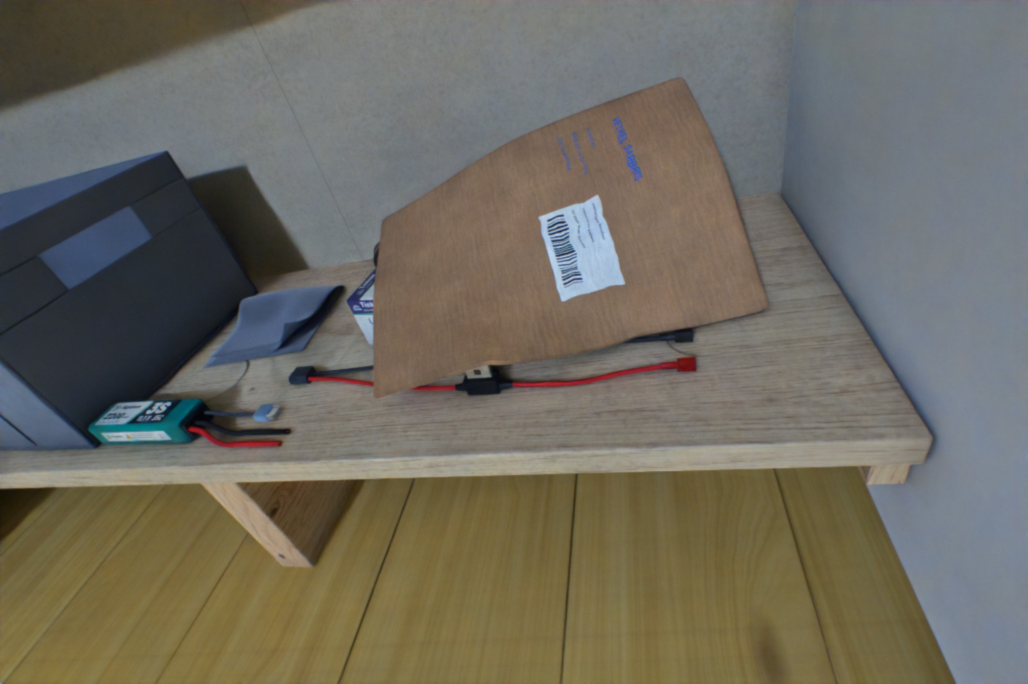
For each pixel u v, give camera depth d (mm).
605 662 389
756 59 470
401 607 466
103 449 445
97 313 456
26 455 471
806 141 415
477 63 510
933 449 263
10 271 398
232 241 702
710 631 387
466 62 511
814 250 409
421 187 606
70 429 433
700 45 471
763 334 347
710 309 367
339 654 446
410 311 404
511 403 357
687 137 386
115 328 470
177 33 538
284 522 490
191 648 488
